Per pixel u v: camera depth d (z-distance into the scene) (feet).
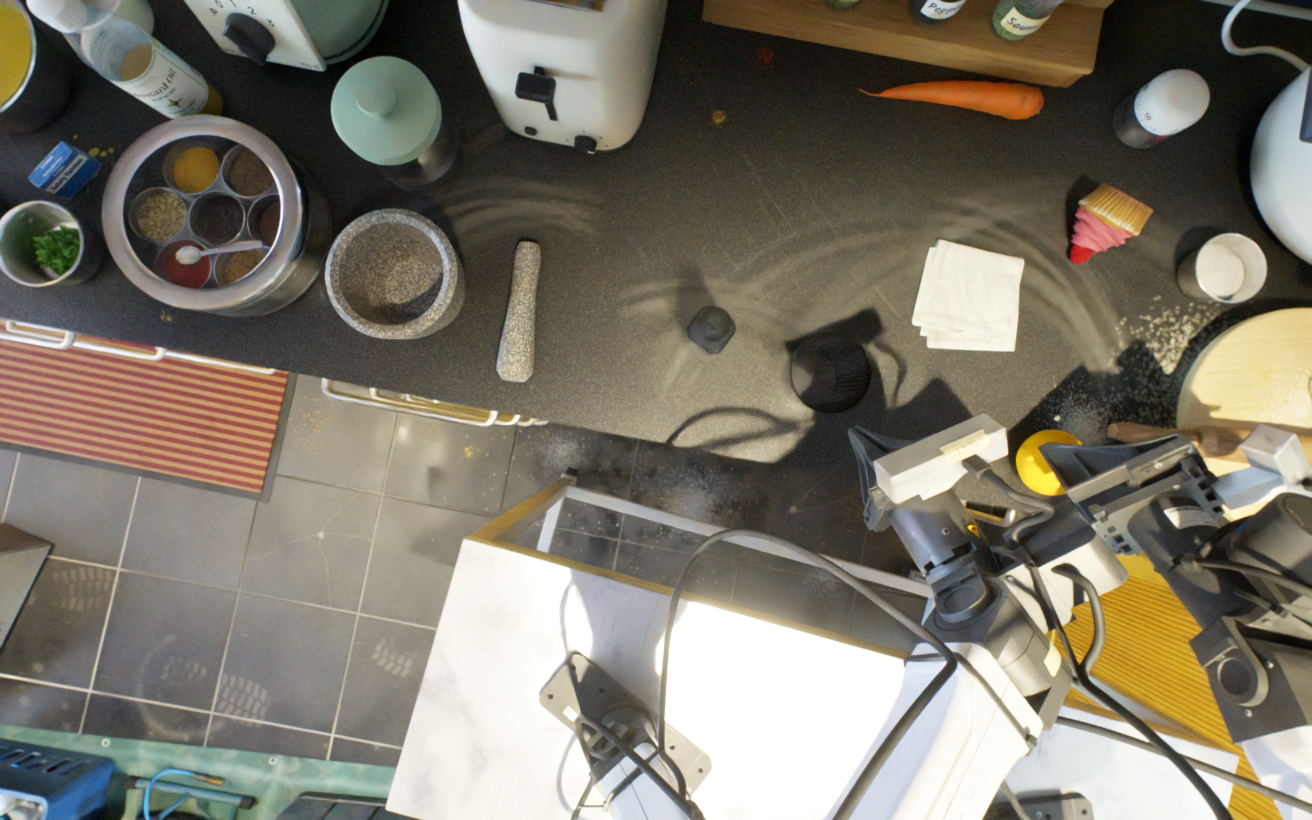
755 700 2.326
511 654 2.332
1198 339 2.308
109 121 2.334
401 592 5.226
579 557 5.238
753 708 2.325
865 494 1.934
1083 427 2.295
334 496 5.256
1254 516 1.533
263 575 5.230
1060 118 2.339
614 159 2.331
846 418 2.296
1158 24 2.353
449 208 2.324
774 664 2.331
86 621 5.215
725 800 2.312
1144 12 2.355
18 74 2.212
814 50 2.348
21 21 2.219
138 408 5.262
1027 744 1.193
